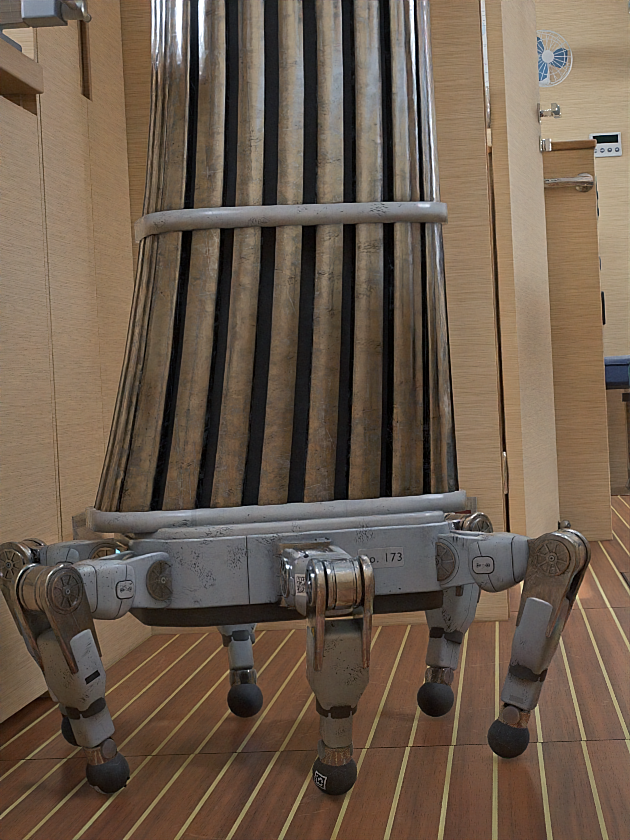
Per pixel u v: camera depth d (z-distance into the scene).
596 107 7.361
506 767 2.291
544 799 2.109
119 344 3.515
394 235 2.354
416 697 2.824
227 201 2.332
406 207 2.347
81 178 3.254
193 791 2.242
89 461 3.211
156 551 2.289
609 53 7.354
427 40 2.388
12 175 2.782
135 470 2.316
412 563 2.322
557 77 7.371
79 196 3.231
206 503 2.328
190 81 2.325
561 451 5.243
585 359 5.233
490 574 2.305
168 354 2.314
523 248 4.649
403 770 2.303
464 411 3.642
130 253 3.663
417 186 2.363
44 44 3.025
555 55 7.252
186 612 2.286
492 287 3.672
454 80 3.631
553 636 2.300
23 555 2.544
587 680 2.901
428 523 2.332
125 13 3.678
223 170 2.313
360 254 2.338
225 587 2.279
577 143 5.210
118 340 3.507
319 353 2.329
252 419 2.336
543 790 2.155
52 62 3.075
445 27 3.631
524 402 4.529
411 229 2.359
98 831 2.060
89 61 3.365
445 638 2.643
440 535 2.331
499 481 3.640
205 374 2.307
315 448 2.329
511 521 4.461
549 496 4.968
